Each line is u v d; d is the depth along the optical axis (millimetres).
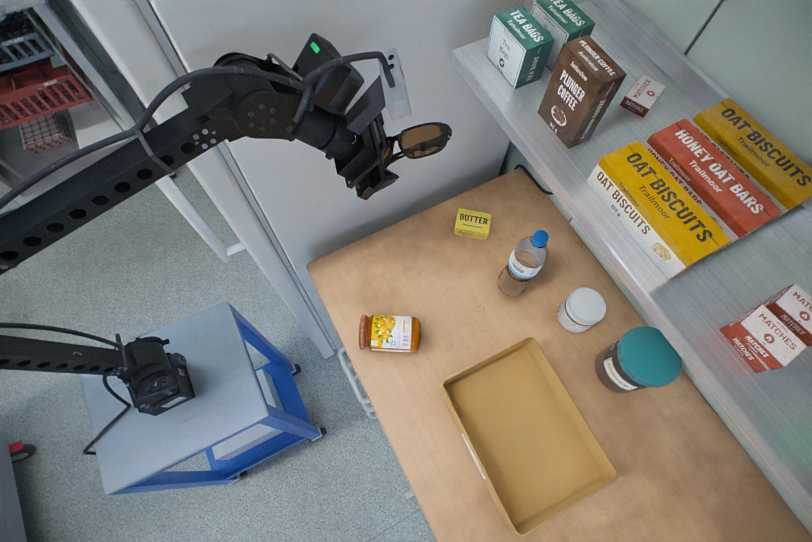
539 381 818
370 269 908
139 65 462
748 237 493
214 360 963
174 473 1080
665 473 761
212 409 920
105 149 1885
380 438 1619
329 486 1550
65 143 1893
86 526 1483
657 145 493
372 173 602
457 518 725
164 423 907
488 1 619
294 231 861
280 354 1465
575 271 917
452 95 751
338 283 893
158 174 465
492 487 688
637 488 750
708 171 474
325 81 477
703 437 786
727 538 722
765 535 725
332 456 1590
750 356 426
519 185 1003
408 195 960
